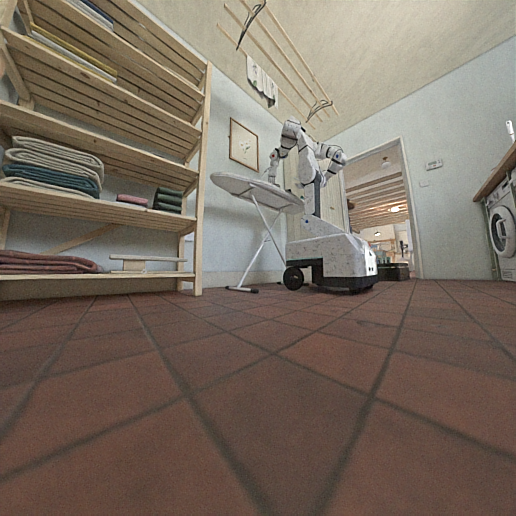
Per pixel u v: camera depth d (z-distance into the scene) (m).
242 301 0.846
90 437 0.130
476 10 1.250
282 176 2.480
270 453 0.123
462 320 0.407
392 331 0.368
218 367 0.252
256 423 0.151
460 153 1.681
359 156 2.553
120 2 0.855
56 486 0.096
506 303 0.554
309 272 2.076
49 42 0.667
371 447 0.122
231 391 0.197
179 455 0.120
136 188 1.190
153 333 0.388
